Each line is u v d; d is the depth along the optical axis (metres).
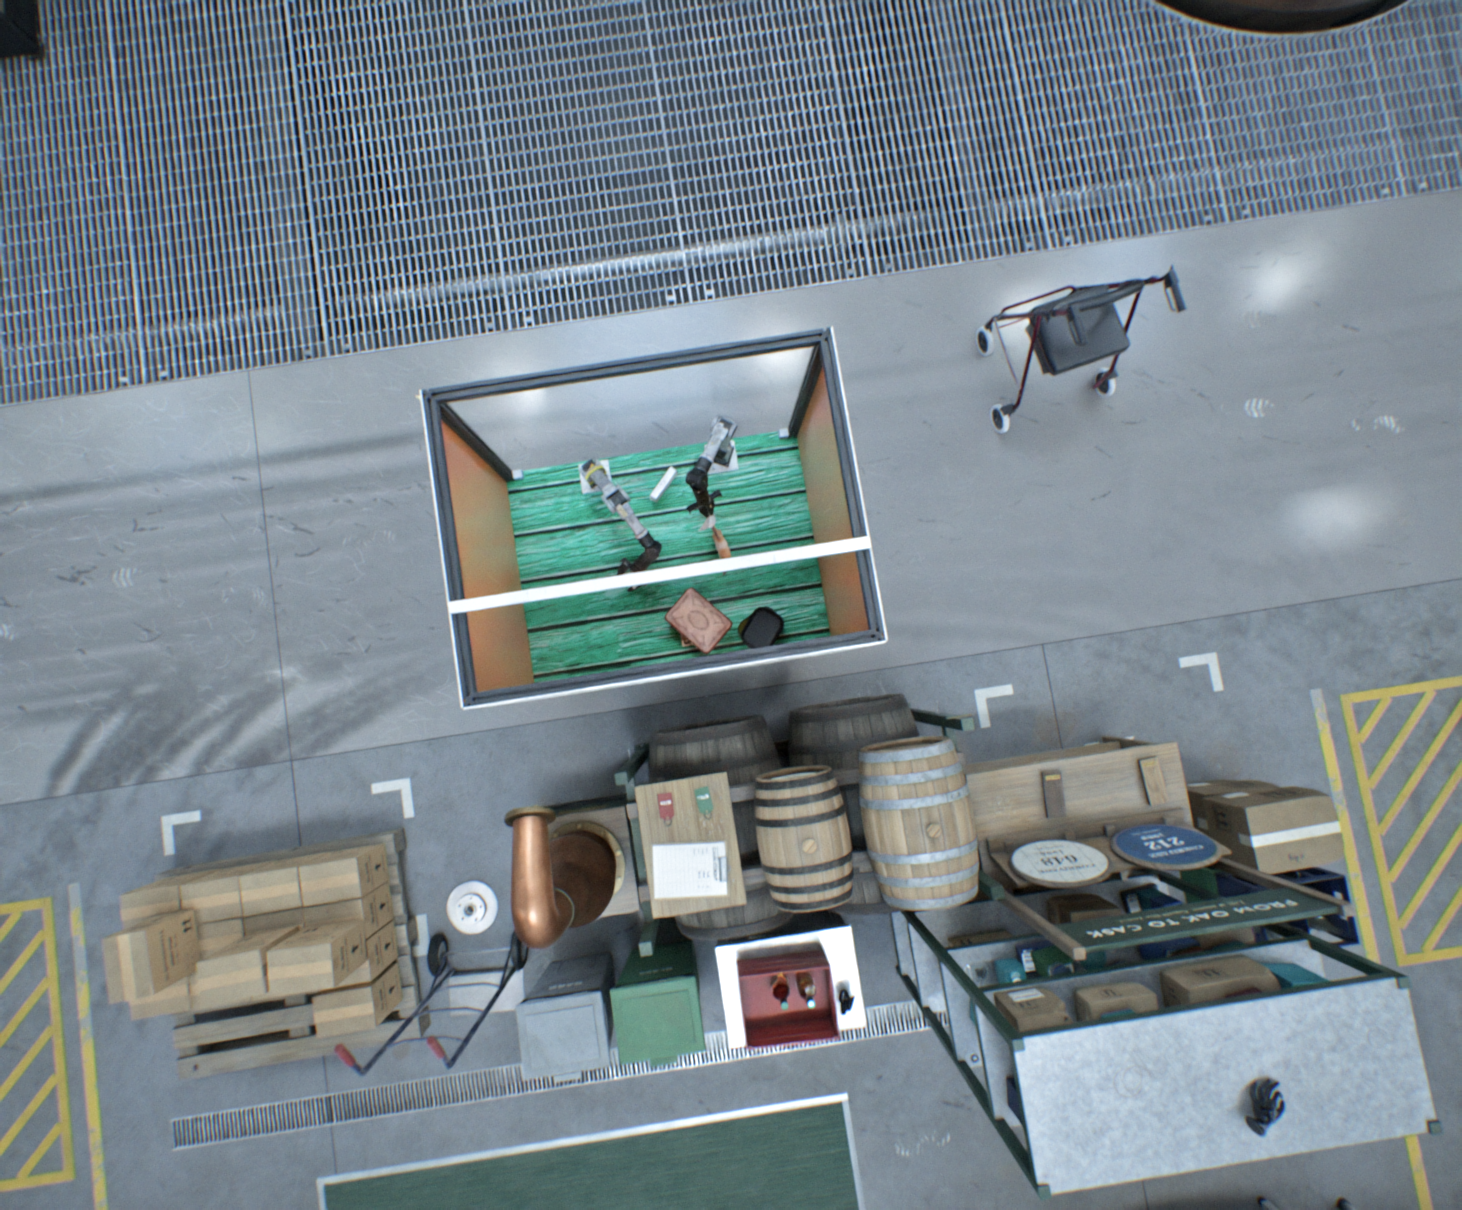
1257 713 4.119
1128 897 3.523
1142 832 3.371
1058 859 3.254
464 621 2.420
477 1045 3.994
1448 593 4.167
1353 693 4.126
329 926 3.556
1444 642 4.146
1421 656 4.141
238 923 3.596
